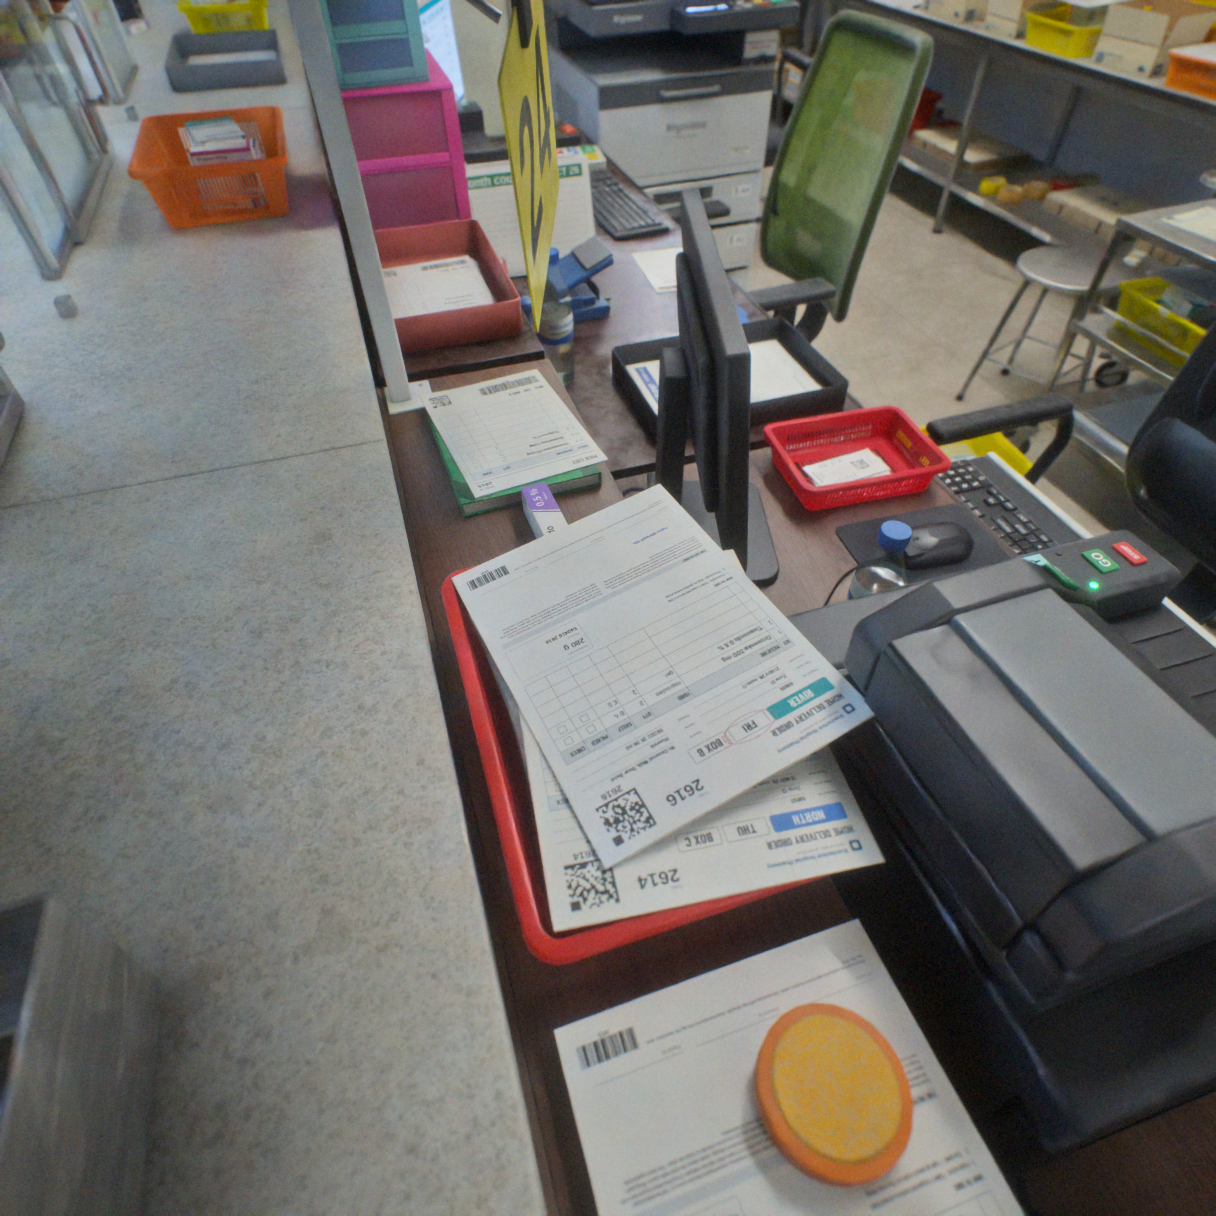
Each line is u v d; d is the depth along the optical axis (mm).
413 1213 377
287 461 808
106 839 515
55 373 940
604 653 562
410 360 1012
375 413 870
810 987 452
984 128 4080
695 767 491
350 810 525
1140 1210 572
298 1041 429
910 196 4033
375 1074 417
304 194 1358
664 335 1504
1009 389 2730
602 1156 399
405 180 1386
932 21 3398
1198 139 3115
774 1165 395
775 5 2274
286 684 602
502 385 927
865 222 1792
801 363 1412
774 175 2087
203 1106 409
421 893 484
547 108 700
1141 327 2009
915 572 1028
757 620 563
